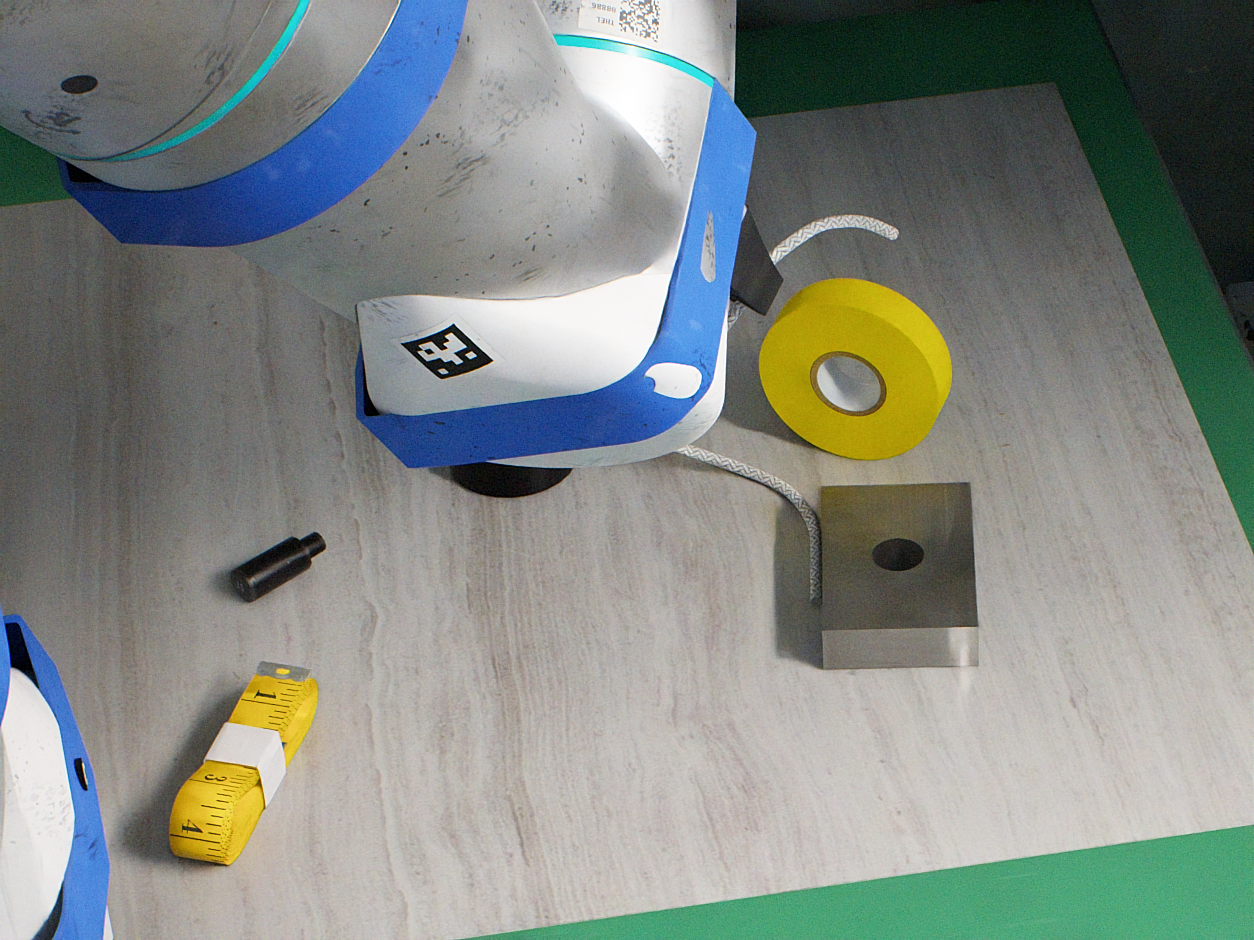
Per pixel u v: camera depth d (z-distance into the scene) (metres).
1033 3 1.732
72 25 0.757
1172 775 1.333
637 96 0.953
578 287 0.933
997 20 1.722
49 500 1.467
